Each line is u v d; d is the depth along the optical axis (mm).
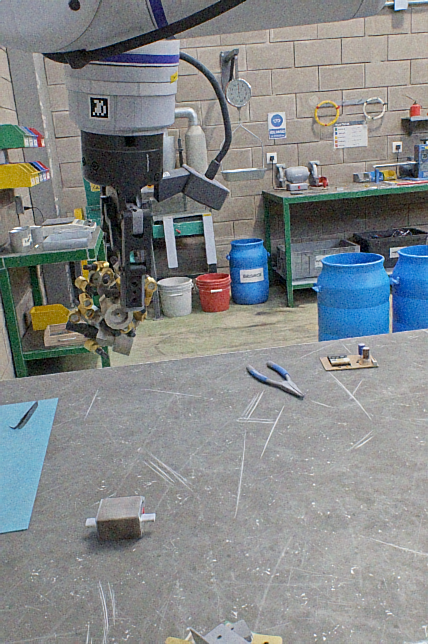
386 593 586
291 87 5001
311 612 570
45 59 4697
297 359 1207
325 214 5341
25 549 695
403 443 858
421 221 5479
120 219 548
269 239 5285
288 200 4500
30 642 562
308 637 542
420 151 4888
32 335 3730
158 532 706
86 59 391
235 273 4871
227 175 4595
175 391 1101
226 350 3908
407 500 727
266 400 1033
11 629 580
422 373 1091
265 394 1057
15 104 4415
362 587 596
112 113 499
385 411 958
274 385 1092
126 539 698
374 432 895
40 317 3811
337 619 560
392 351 1208
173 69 513
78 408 1063
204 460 856
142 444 917
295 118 5075
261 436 911
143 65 486
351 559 636
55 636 567
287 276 4670
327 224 5368
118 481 821
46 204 4635
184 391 1098
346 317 3258
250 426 945
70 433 971
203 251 5287
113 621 579
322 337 3416
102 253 4211
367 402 994
